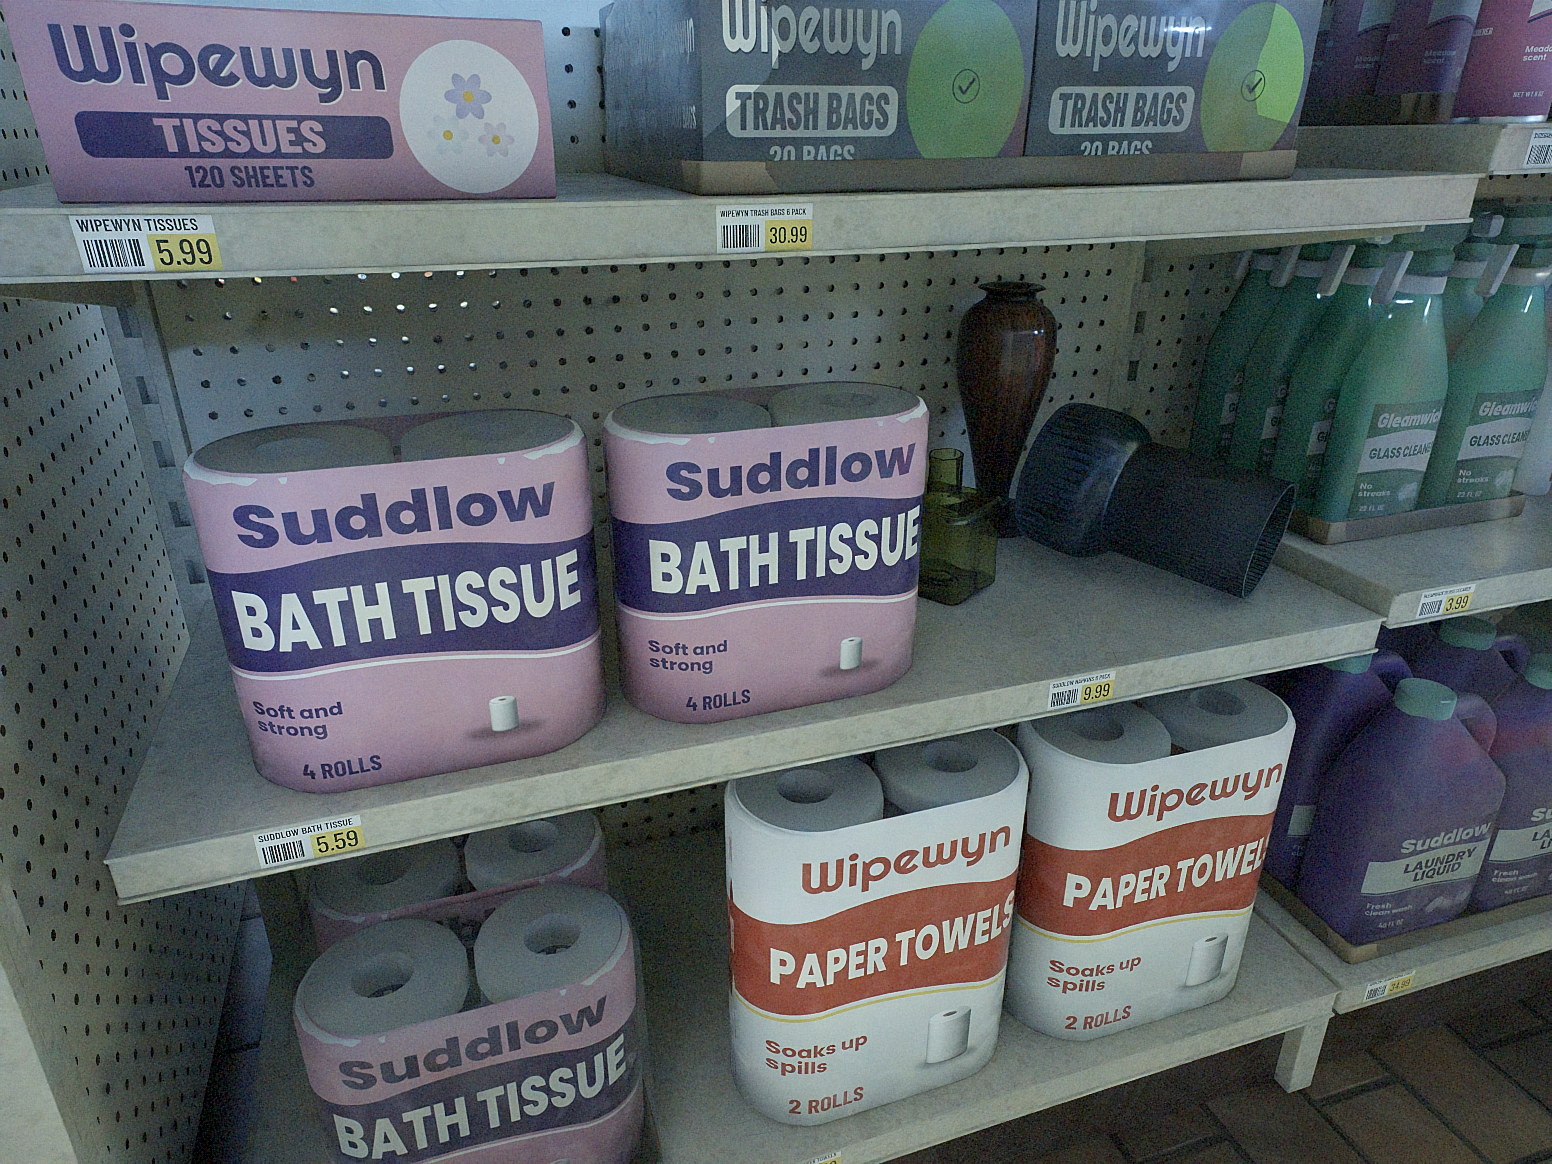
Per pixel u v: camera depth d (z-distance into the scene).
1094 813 0.771
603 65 0.777
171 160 0.480
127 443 0.895
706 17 0.531
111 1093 0.671
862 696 0.712
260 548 0.541
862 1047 0.775
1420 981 0.968
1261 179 0.674
